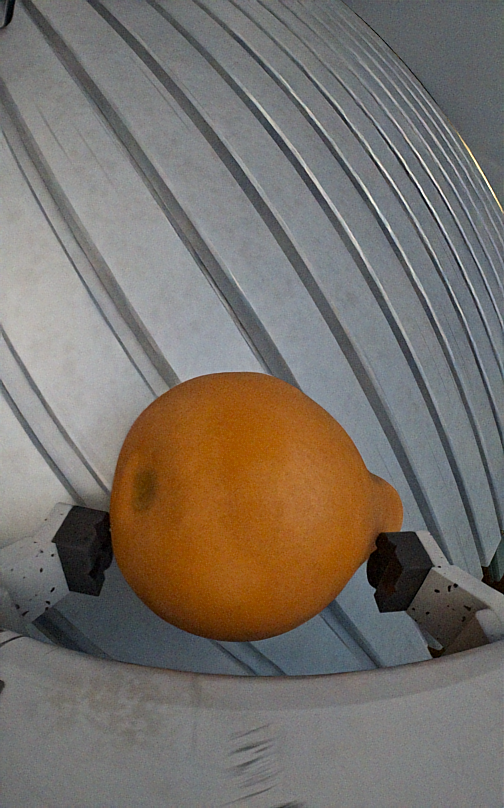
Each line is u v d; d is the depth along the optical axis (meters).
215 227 0.134
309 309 0.153
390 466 0.170
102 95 0.114
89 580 0.074
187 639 0.111
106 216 0.112
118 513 0.075
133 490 0.075
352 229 0.175
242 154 0.145
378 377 0.171
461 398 0.224
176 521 0.062
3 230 0.093
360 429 0.161
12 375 0.104
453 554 0.199
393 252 0.191
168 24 0.131
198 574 0.058
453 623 0.067
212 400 0.071
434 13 0.215
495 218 0.322
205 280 0.129
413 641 0.175
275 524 0.059
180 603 0.060
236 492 0.060
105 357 0.109
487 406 0.236
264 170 0.150
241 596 0.058
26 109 0.095
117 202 0.114
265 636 0.064
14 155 0.095
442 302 0.214
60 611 0.092
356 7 0.269
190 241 0.139
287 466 0.061
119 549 0.071
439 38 0.241
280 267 0.147
